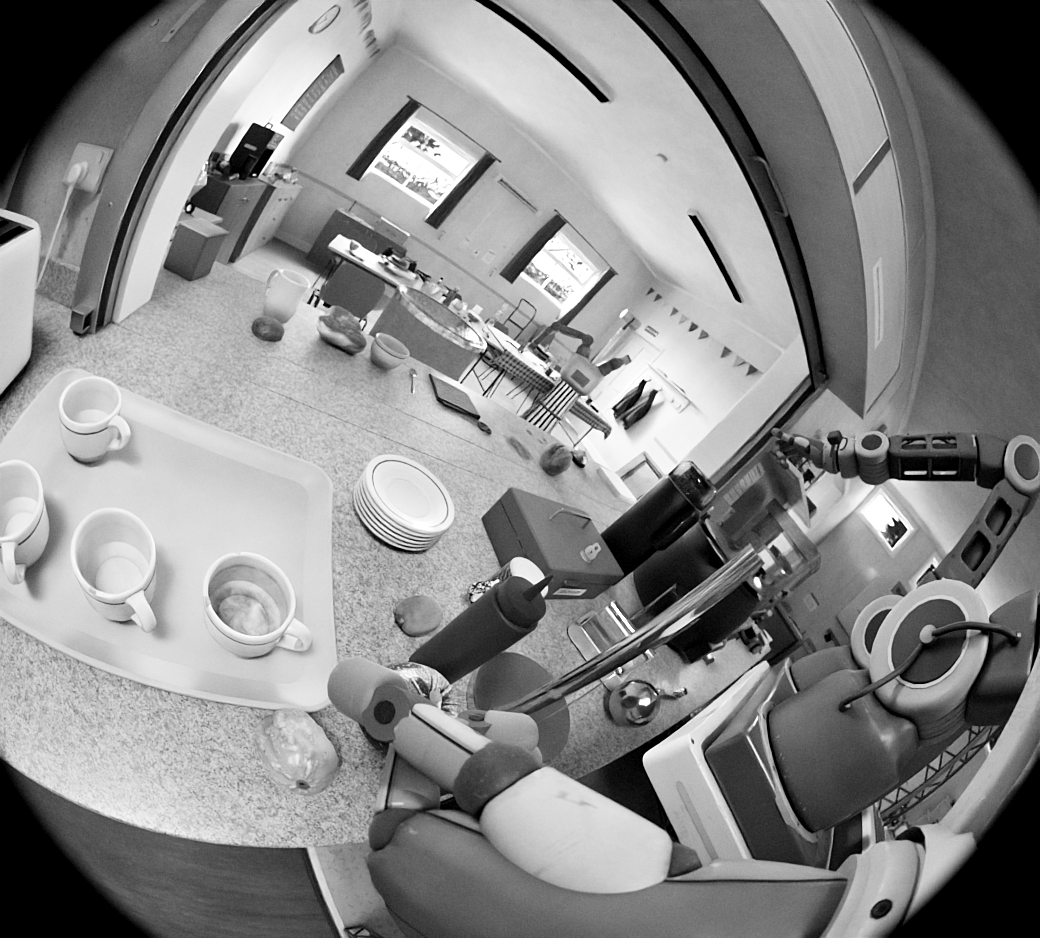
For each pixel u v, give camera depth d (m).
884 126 0.176
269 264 2.927
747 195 1.967
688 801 0.178
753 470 1.281
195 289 0.511
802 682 0.345
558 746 0.382
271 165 2.211
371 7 1.006
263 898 0.289
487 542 0.651
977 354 0.734
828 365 0.853
